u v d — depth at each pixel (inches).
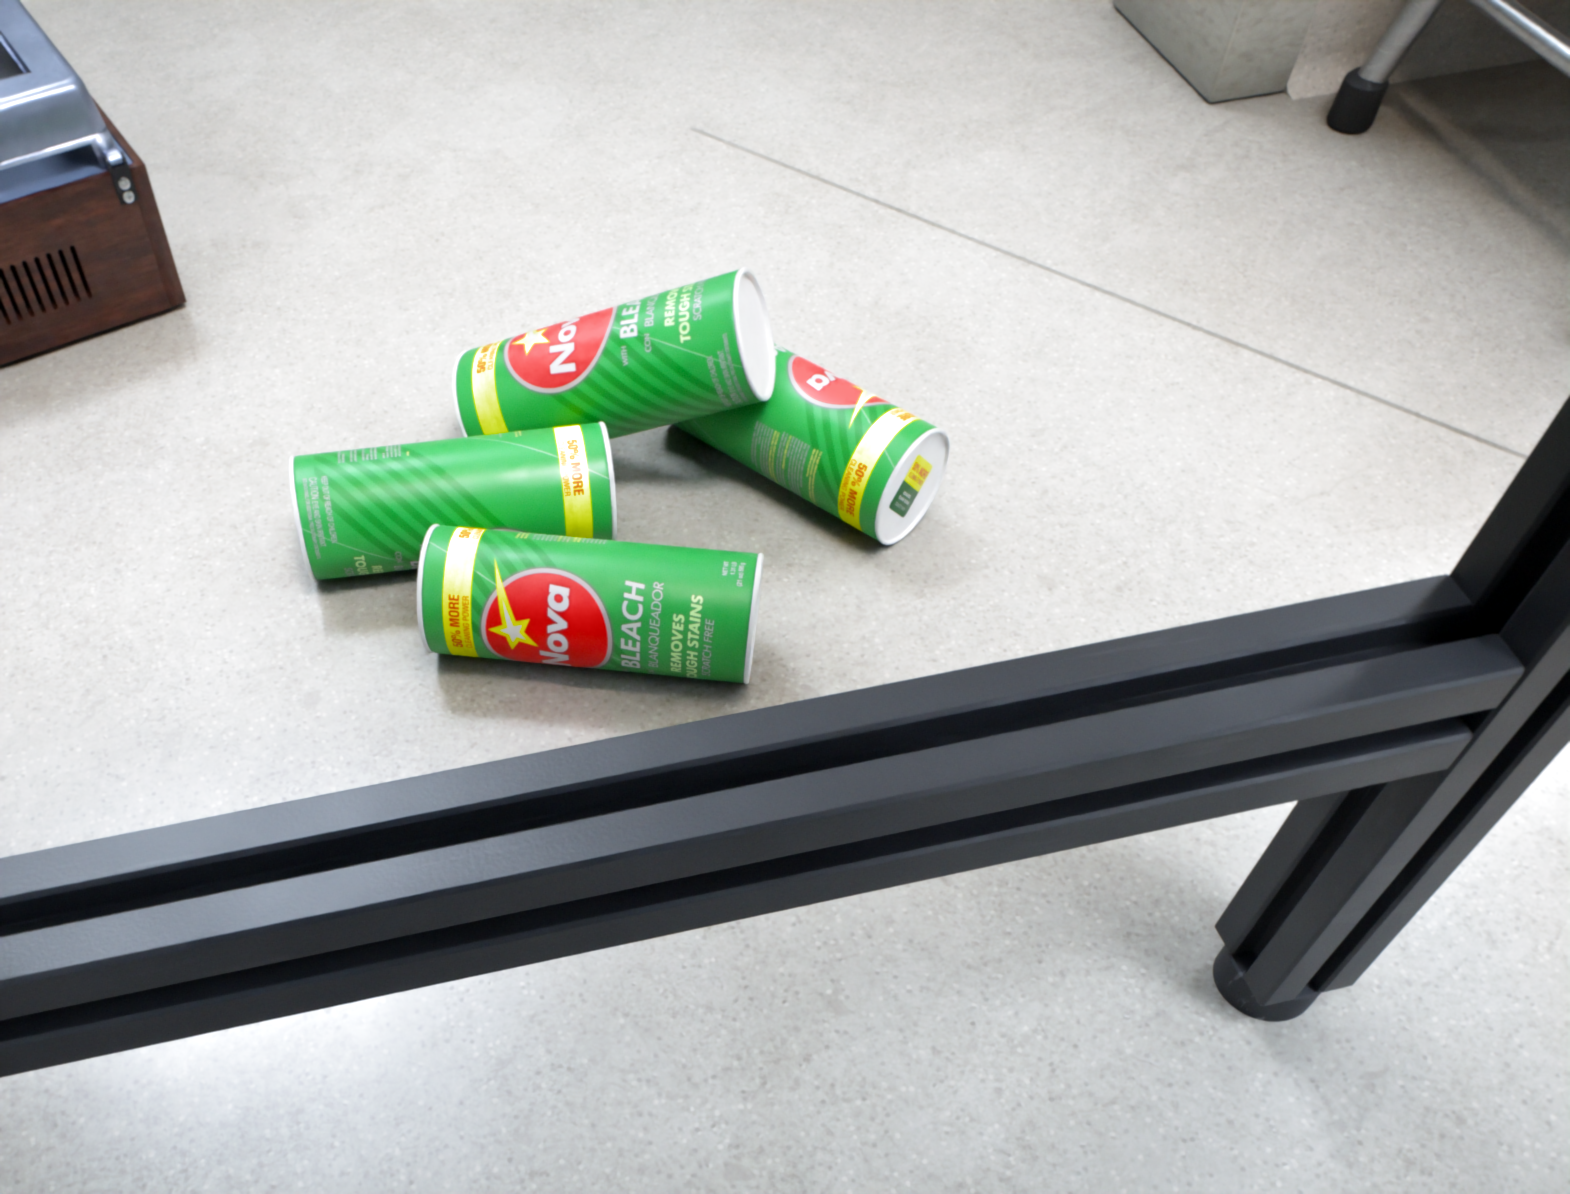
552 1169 22.54
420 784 15.41
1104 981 24.23
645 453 32.08
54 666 28.82
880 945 24.72
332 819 15.17
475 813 15.33
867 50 41.89
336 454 28.27
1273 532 30.23
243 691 28.33
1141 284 35.22
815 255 36.20
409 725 27.74
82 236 32.81
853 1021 23.90
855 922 25.00
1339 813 20.13
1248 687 15.93
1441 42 40.28
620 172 38.53
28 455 32.50
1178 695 16.45
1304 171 37.85
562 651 27.14
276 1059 23.73
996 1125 22.80
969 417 32.53
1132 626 28.80
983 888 25.34
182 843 15.04
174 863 14.90
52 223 32.25
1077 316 34.55
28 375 34.14
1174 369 33.34
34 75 31.02
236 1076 23.57
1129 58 41.32
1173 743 15.56
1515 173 37.58
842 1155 22.57
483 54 42.25
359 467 27.98
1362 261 35.55
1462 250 35.72
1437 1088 22.99
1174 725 15.65
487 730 27.63
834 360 33.80
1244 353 33.62
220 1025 15.77
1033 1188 22.19
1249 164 38.09
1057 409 32.63
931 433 28.21
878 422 28.42
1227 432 32.05
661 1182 22.38
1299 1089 23.03
